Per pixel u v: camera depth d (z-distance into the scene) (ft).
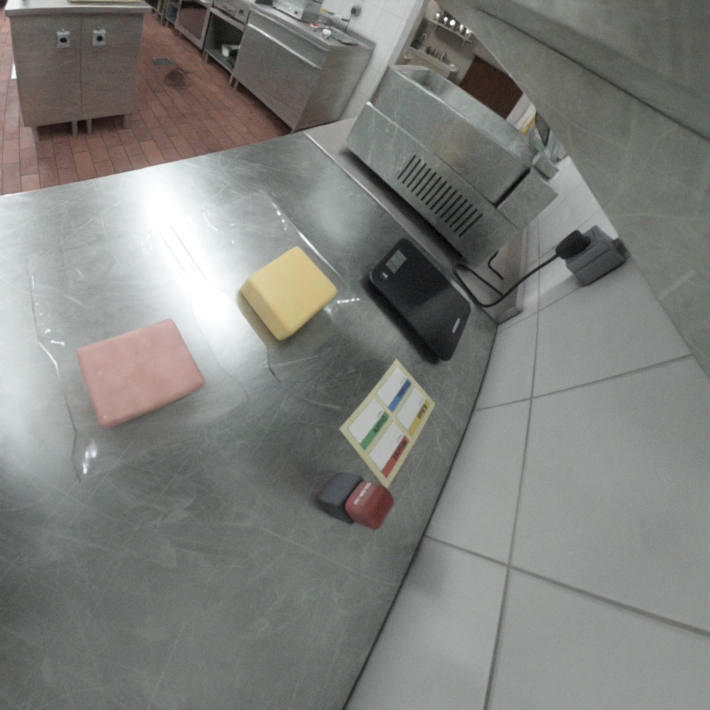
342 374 0.919
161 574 0.294
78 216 1.340
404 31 6.278
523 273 1.281
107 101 5.745
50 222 1.257
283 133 7.986
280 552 0.361
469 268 1.473
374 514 0.346
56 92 4.973
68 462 0.487
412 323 1.101
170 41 11.884
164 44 11.447
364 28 7.294
